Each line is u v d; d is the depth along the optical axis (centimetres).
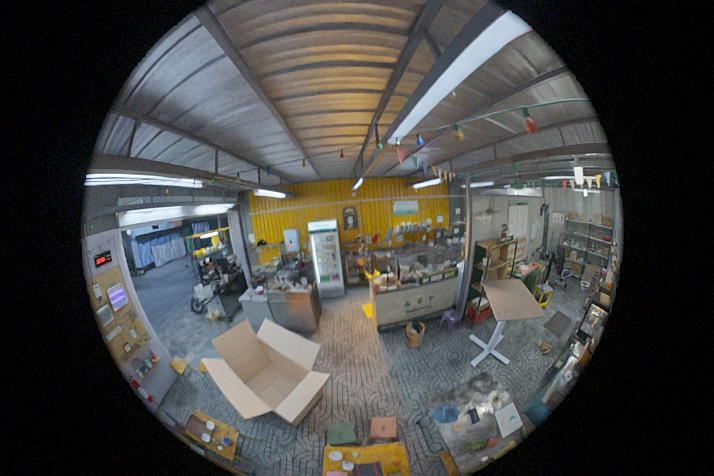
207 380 93.2
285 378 150.6
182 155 93.1
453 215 452.8
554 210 238.8
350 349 212.3
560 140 51.1
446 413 49.4
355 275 431.8
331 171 323.2
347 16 23.0
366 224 438.1
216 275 267.9
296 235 399.6
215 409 60.6
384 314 231.1
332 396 128.4
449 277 229.8
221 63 28.7
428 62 47.1
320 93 77.5
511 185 112.2
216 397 80.9
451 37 24.9
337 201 422.7
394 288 228.6
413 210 439.4
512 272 187.9
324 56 47.0
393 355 189.9
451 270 226.4
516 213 206.0
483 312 196.2
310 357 133.2
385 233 445.9
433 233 443.1
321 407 111.1
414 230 422.2
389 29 29.3
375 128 118.7
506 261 183.1
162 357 65.8
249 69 40.3
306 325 243.1
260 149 149.4
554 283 179.3
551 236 258.6
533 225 210.7
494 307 119.8
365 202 428.7
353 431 70.9
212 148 103.5
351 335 244.8
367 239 426.6
